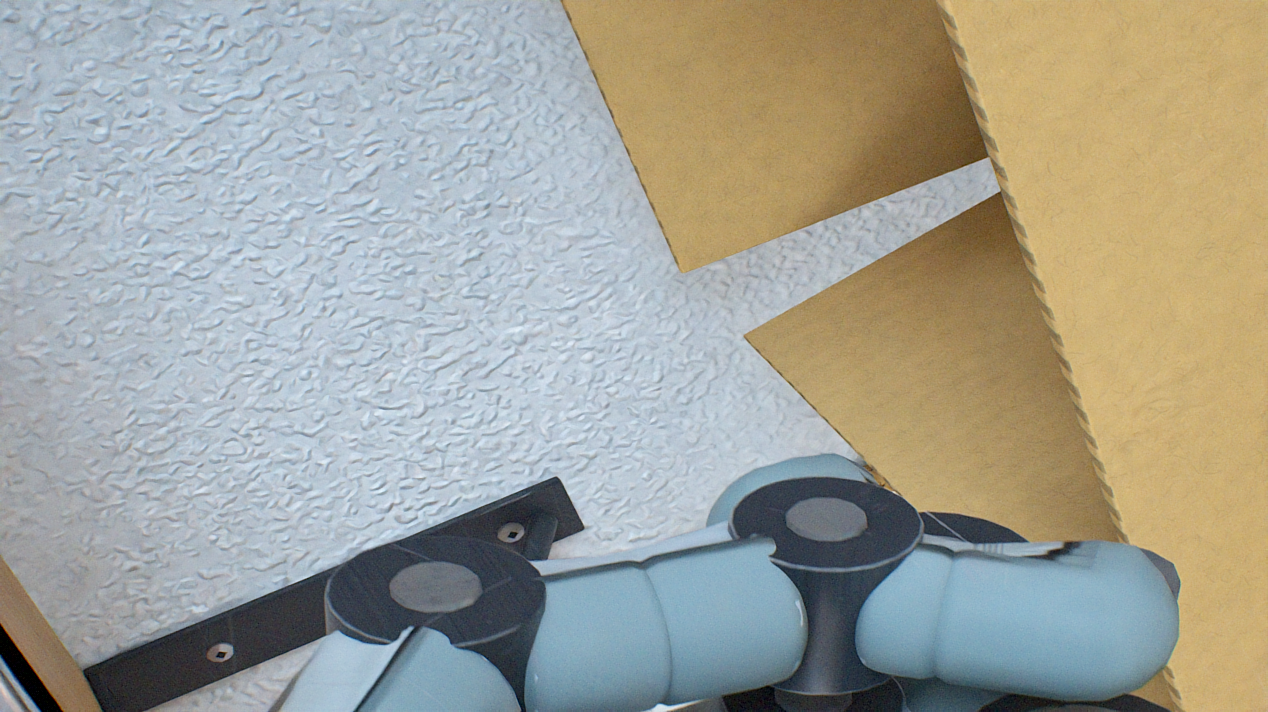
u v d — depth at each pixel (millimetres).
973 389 712
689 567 214
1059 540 661
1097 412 505
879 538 218
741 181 750
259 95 778
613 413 879
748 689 219
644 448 891
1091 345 497
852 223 868
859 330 747
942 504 686
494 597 210
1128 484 517
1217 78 485
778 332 760
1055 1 459
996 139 465
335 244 812
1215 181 496
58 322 797
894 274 758
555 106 811
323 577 873
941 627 216
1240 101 491
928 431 707
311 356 831
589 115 816
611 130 821
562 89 808
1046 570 215
